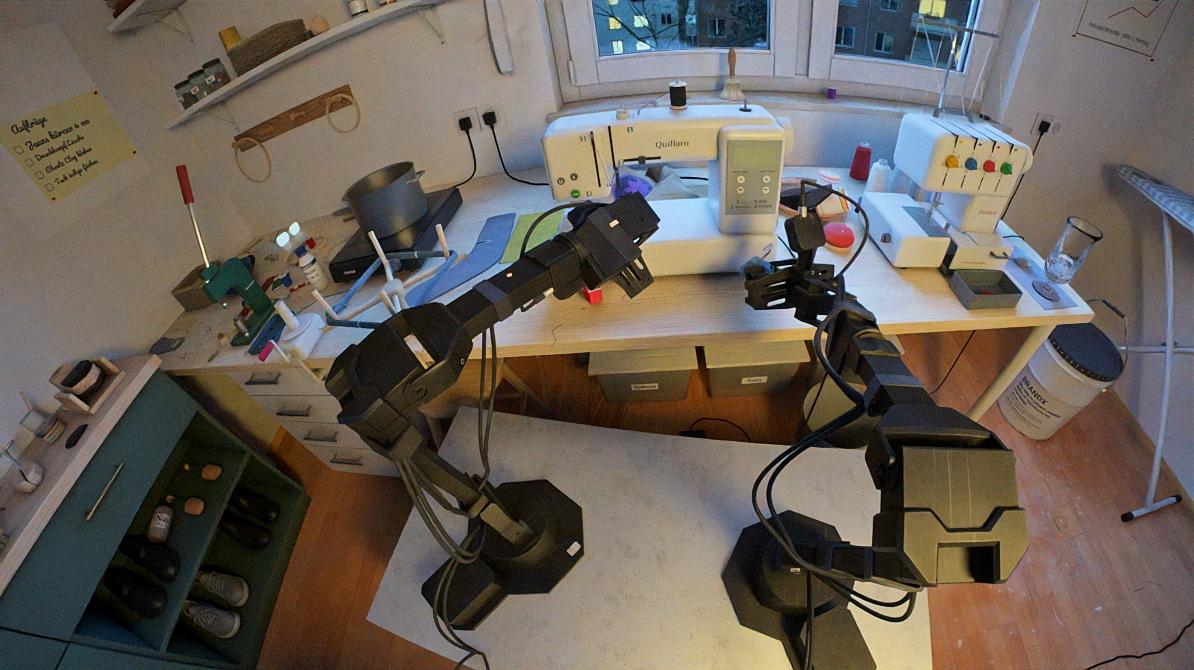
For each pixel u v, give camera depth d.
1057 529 0.857
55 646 0.339
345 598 1.040
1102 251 1.107
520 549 0.542
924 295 0.658
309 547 1.166
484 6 0.868
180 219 1.021
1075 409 0.922
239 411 1.312
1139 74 0.680
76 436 0.499
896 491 0.200
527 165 1.255
